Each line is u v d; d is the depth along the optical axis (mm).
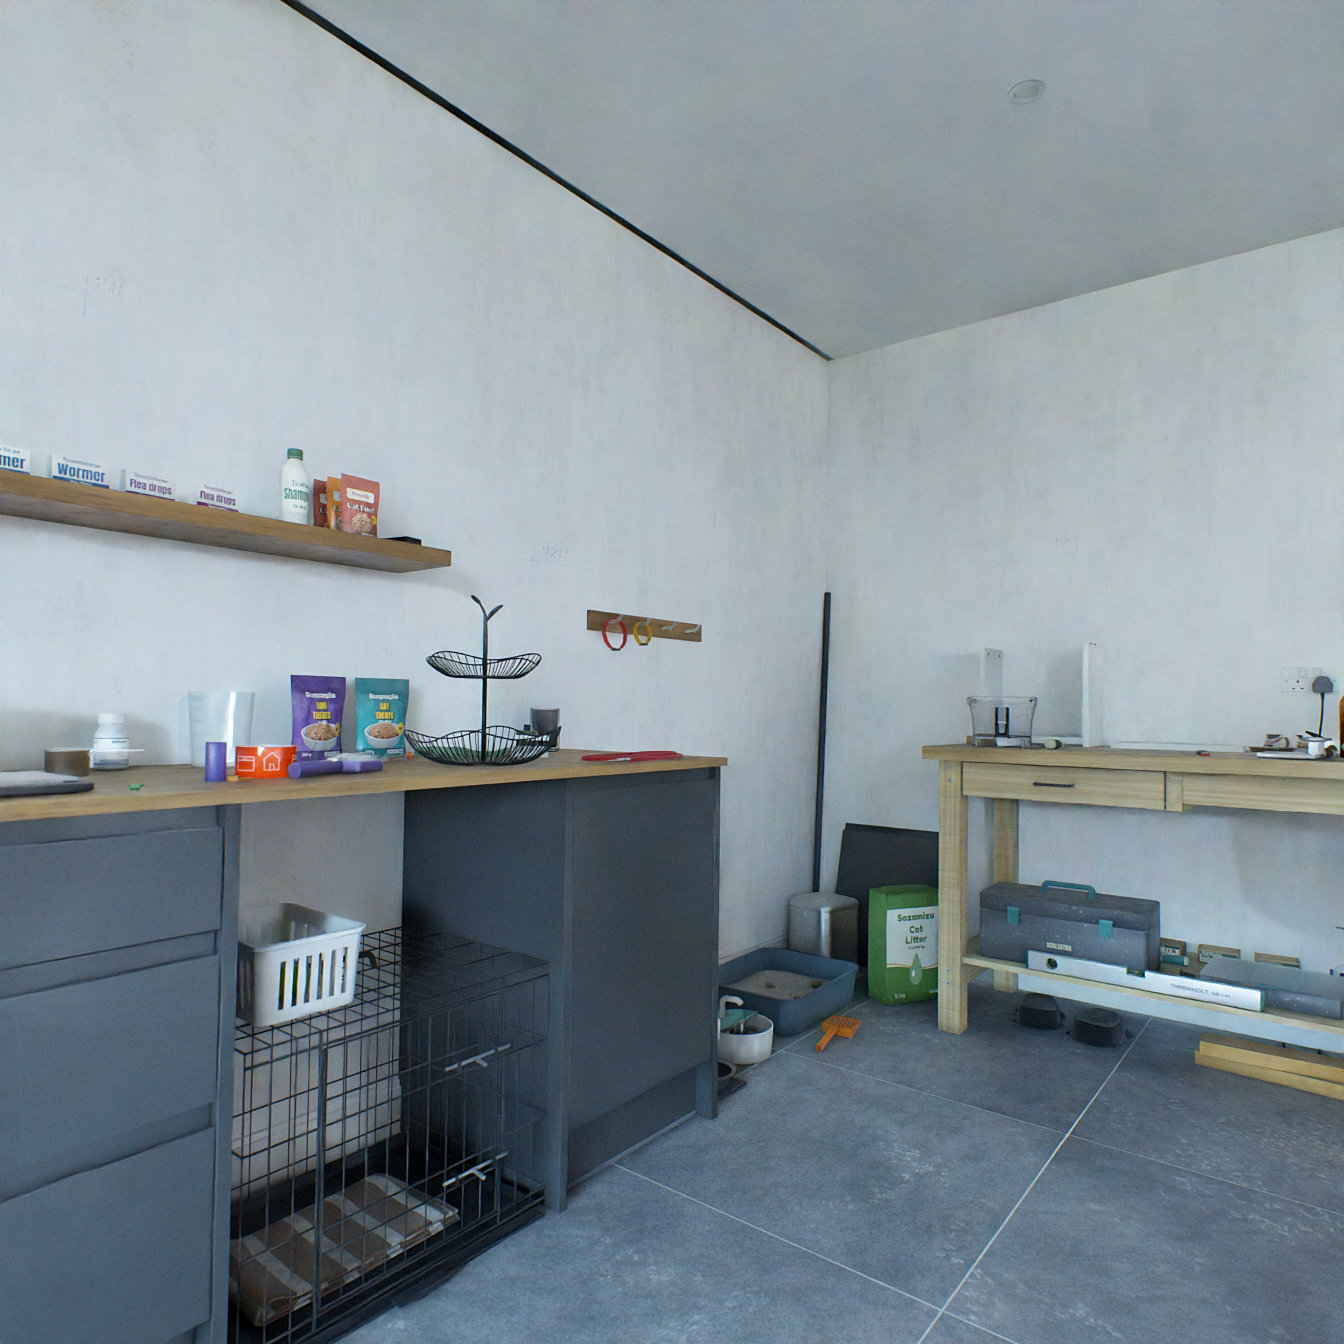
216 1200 1235
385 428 2088
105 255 1626
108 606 1625
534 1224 1721
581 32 1971
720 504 3171
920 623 3519
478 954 1931
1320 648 2717
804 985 3085
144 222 1678
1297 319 2779
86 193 1602
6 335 1506
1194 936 2901
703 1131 2107
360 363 2037
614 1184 1868
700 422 3079
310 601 1936
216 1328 1233
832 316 3380
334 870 1976
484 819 1933
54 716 1557
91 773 1471
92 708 1603
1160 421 3010
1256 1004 2308
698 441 3069
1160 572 2996
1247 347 2860
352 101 2026
